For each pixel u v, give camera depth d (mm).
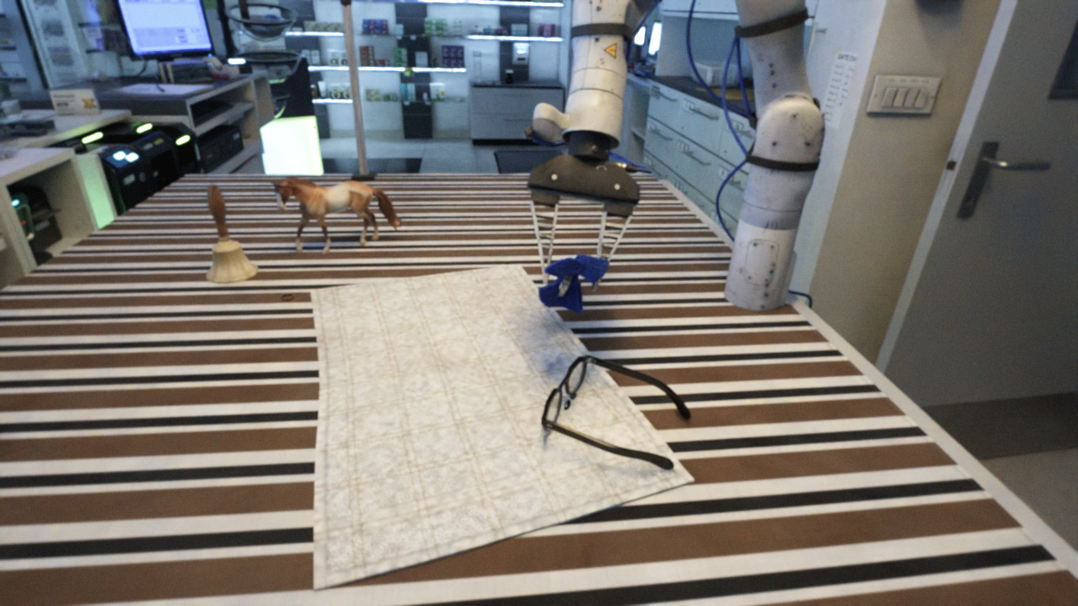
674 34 3010
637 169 705
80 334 795
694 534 526
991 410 1772
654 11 4883
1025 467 1852
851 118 1399
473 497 552
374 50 5627
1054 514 1674
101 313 849
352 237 1153
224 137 2163
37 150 1217
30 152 1200
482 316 873
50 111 1779
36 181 1247
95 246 1072
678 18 2976
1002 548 519
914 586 482
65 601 444
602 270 658
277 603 451
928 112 1394
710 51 3075
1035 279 1551
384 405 673
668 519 540
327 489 555
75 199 1276
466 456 602
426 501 546
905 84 1353
